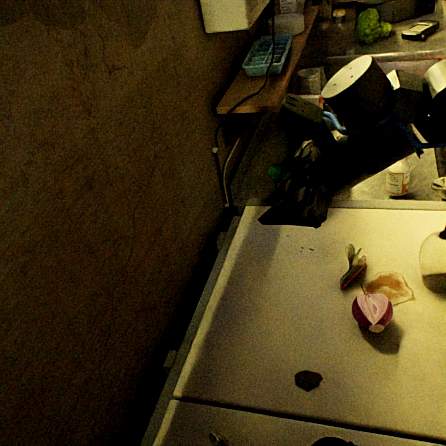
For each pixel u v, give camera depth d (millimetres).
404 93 455
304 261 1026
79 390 694
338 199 1185
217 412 772
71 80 648
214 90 1213
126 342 823
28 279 582
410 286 919
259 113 1238
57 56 618
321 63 2078
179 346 1054
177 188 1010
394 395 745
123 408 821
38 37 582
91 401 725
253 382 806
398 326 849
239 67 1422
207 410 778
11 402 562
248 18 1075
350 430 713
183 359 947
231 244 1115
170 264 990
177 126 997
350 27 2342
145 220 874
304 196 525
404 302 890
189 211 1080
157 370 948
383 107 465
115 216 772
